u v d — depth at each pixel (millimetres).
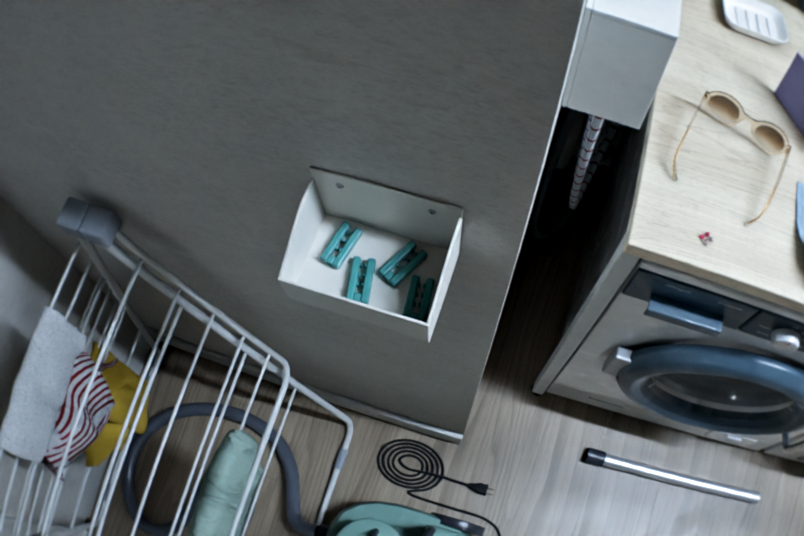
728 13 949
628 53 569
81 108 589
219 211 730
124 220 882
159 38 443
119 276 1233
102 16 430
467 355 934
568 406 1669
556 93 376
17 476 1228
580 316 1125
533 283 1783
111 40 460
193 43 438
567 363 1405
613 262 912
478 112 420
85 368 1053
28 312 1183
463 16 342
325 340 1126
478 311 757
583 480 1604
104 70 507
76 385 1036
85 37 463
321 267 617
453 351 938
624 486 1594
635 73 590
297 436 1658
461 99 413
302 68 433
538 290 1776
